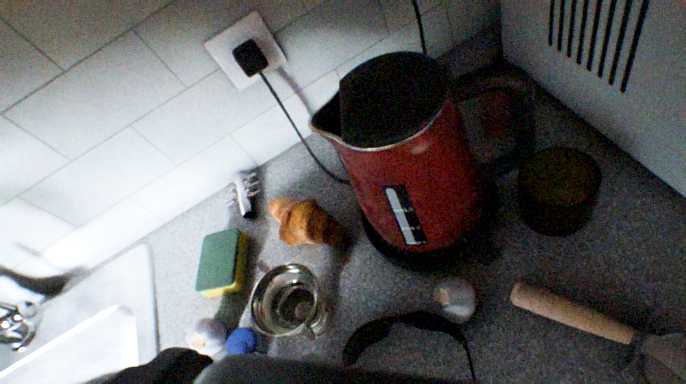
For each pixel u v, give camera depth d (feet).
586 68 1.473
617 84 1.374
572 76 1.576
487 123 1.758
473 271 1.557
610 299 1.341
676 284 1.295
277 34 1.816
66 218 2.093
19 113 1.648
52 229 2.108
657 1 1.068
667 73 1.164
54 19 1.466
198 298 1.988
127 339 2.385
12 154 1.755
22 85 1.579
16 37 1.462
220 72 1.843
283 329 1.492
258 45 1.785
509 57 1.945
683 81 1.129
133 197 2.156
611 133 1.548
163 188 2.188
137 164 2.022
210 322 1.727
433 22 2.080
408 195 1.280
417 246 1.524
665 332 1.241
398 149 1.132
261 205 2.161
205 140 2.071
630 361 1.232
